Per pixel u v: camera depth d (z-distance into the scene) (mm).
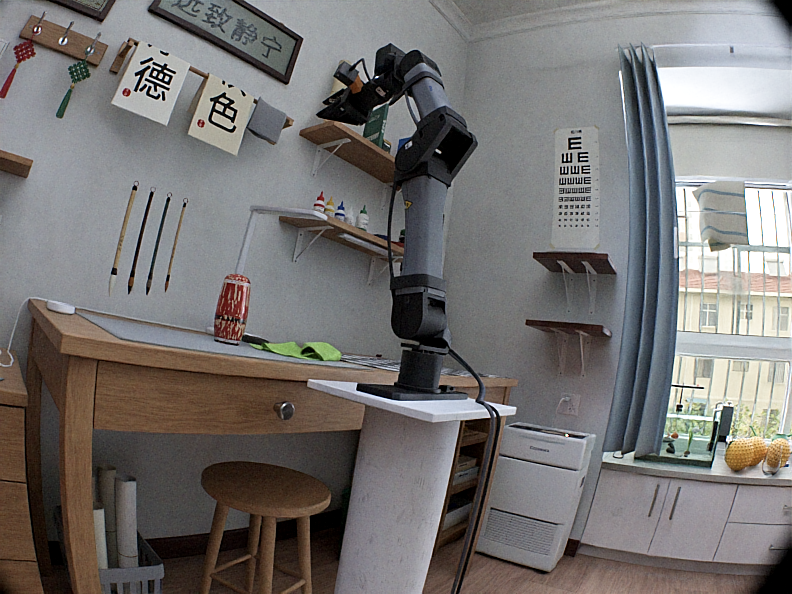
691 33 1448
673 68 1524
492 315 1938
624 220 1623
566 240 1779
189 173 1123
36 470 718
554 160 1874
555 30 1960
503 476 1488
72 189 861
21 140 728
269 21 1248
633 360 1429
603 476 1457
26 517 451
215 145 1083
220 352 601
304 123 1434
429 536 566
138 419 483
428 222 671
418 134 689
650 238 1423
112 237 961
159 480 1059
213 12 1089
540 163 1918
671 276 1423
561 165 1847
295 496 858
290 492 876
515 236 1939
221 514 849
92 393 430
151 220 1046
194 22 1047
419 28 1937
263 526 799
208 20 1082
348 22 1556
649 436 1322
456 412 516
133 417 478
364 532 559
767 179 1494
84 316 661
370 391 576
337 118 938
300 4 1358
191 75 1083
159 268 1074
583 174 1772
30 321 790
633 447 1378
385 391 560
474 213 2099
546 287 1801
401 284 661
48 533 758
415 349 638
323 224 1354
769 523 924
